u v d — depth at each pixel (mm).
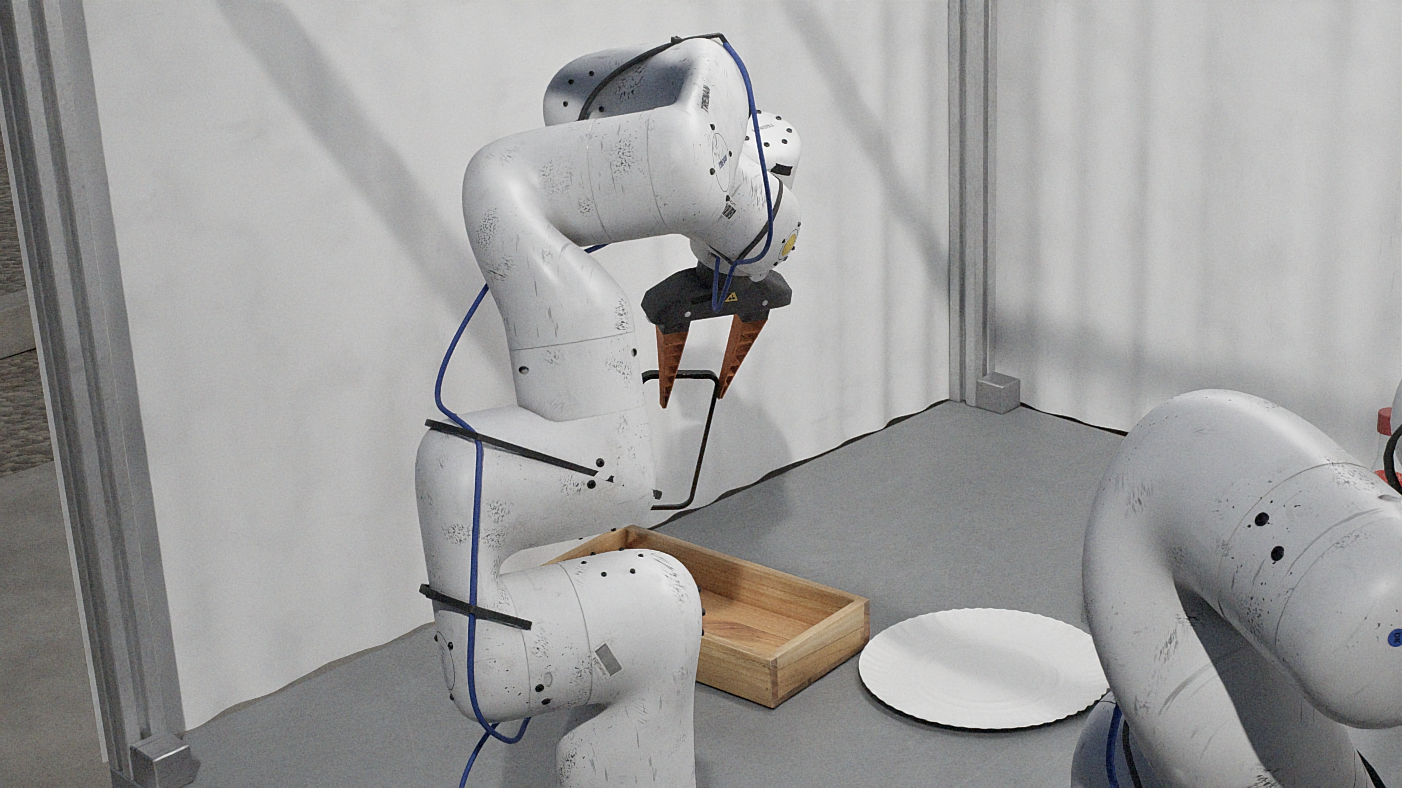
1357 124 2190
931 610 2117
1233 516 866
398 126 1969
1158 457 908
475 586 1362
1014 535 2270
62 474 1812
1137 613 920
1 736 3548
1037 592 2144
